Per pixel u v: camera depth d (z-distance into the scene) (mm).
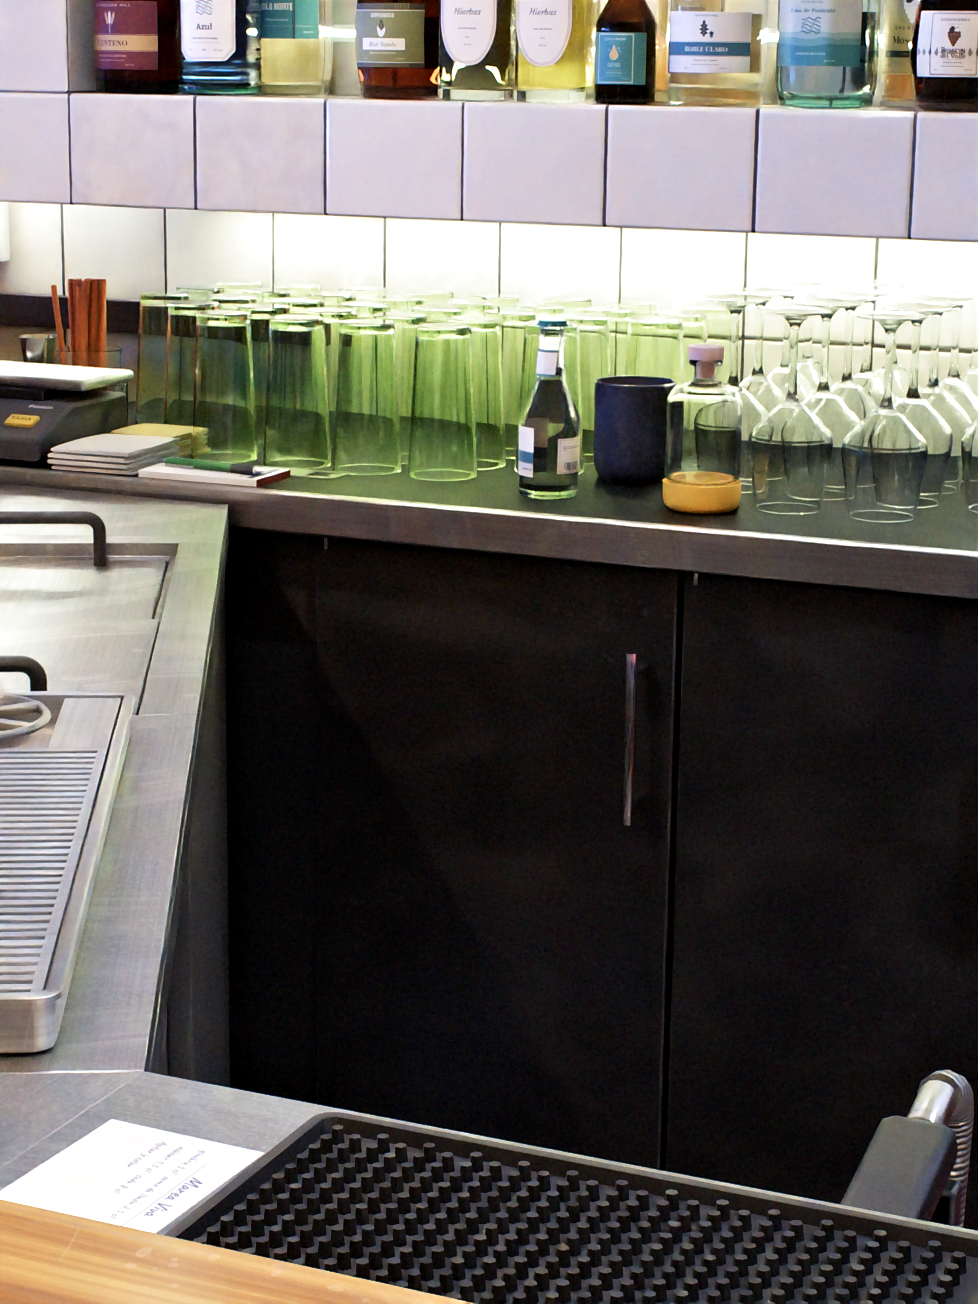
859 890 2426
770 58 2570
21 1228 732
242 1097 1128
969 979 2401
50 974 1262
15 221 3277
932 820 2383
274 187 2619
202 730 1853
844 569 2346
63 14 2676
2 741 1680
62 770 1528
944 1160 1175
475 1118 2647
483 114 2512
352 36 2744
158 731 1725
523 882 2568
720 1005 2509
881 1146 1180
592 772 2513
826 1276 953
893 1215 1021
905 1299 936
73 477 2659
